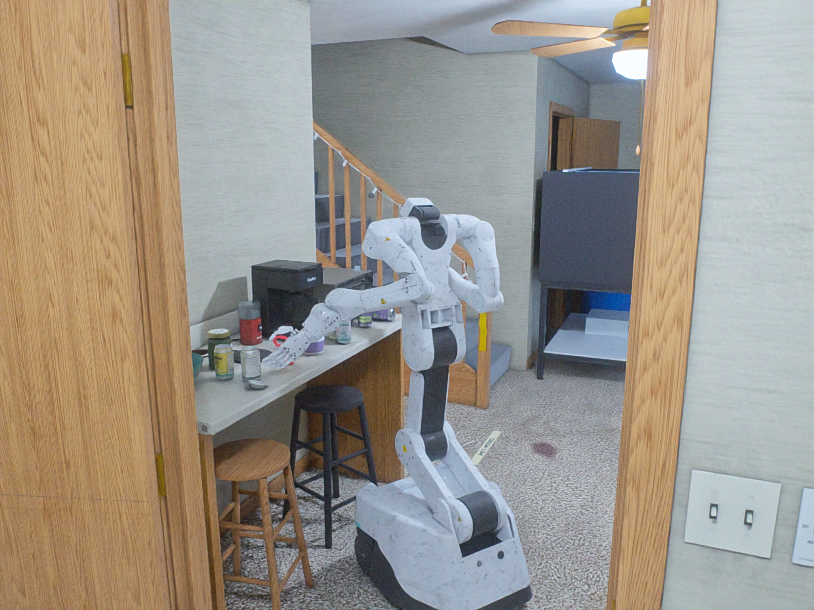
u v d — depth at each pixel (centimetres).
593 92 696.3
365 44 534.3
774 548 91.4
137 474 131.3
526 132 496.9
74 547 136.0
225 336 244.6
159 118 125.9
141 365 127.7
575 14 358.5
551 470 365.2
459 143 519.4
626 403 99.6
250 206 301.7
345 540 298.5
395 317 326.8
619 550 100.7
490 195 517.7
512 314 529.6
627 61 268.5
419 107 526.6
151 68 122.9
